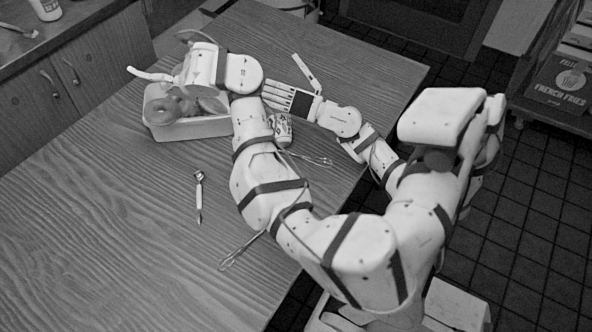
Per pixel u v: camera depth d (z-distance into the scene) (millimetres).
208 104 1241
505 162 2313
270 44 1571
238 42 1570
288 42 1583
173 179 1168
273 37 1599
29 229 1055
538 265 1934
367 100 1401
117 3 1560
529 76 2471
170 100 1165
